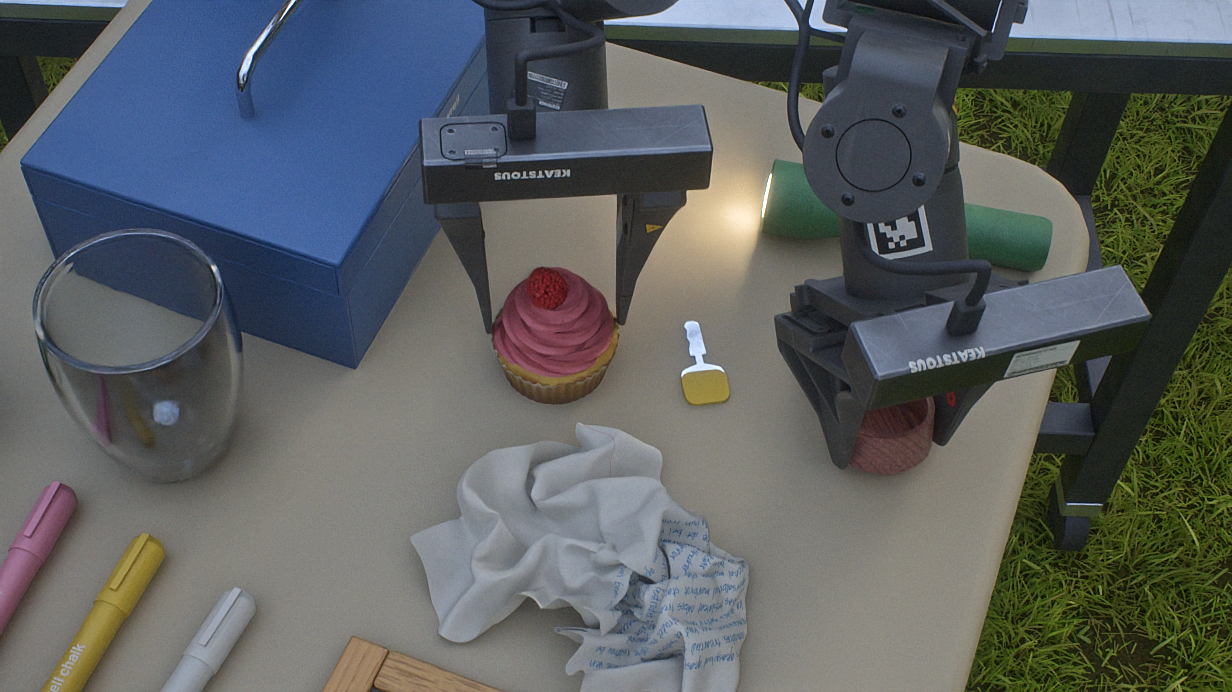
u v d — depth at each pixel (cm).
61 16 113.3
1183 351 140.8
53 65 203.9
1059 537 165.1
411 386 88.0
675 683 77.4
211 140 86.0
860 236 70.1
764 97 101.3
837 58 114.9
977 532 83.6
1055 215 96.2
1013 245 91.6
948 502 84.6
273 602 80.3
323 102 87.8
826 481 85.1
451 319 90.7
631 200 80.1
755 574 81.8
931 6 71.9
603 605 79.5
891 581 81.8
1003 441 86.8
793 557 82.5
